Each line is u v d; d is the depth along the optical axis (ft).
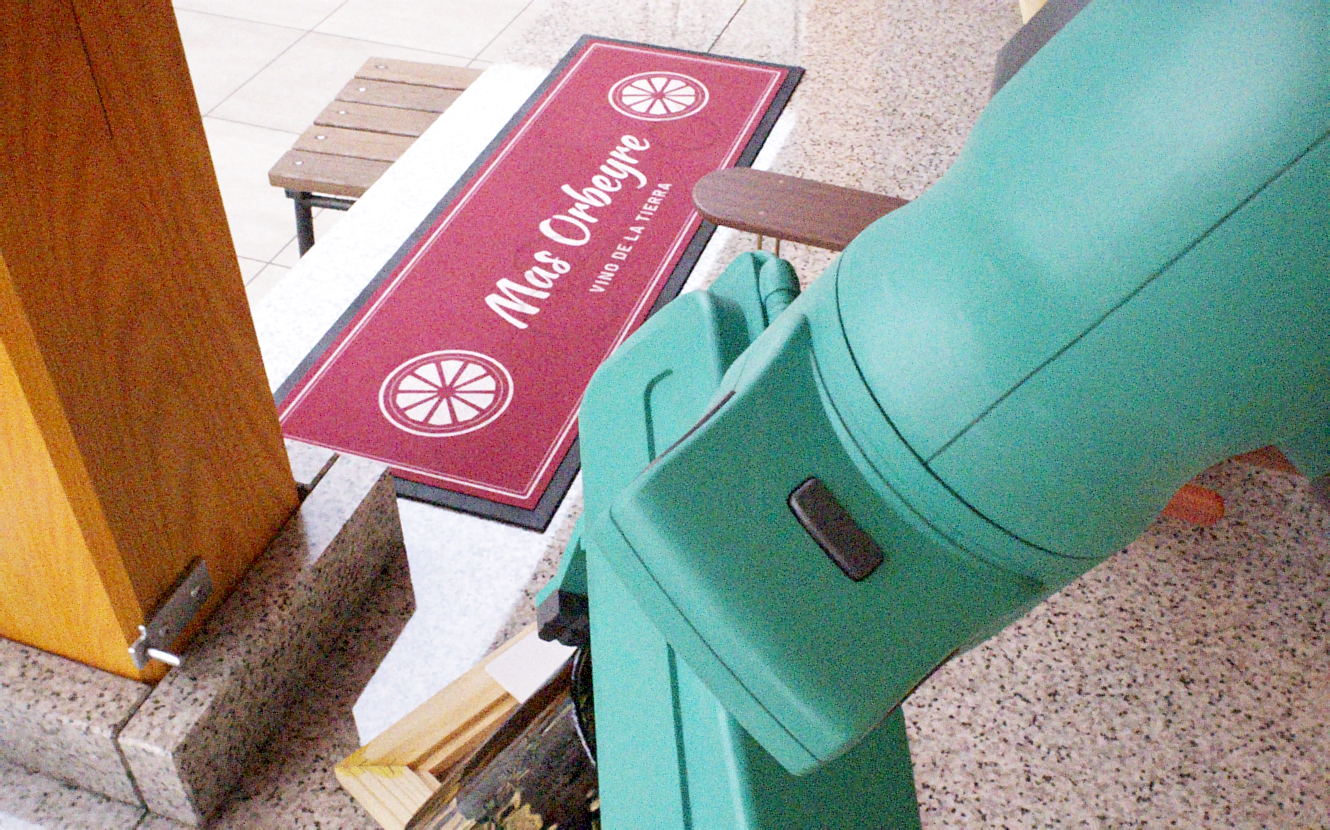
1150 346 0.768
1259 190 0.709
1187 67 0.721
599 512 1.320
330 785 2.260
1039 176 0.787
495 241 3.426
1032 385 0.824
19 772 2.280
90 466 1.906
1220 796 2.238
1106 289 0.766
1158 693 2.394
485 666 2.368
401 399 2.972
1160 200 0.736
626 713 1.169
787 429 0.888
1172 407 0.790
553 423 2.911
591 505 1.338
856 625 0.842
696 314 1.273
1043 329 0.801
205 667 2.188
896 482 0.884
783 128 3.871
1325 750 2.304
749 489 0.856
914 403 0.862
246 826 2.203
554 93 4.000
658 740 1.115
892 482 0.886
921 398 0.860
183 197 1.967
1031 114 0.805
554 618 1.410
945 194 0.879
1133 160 0.743
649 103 3.953
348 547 2.449
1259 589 2.573
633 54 4.183
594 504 1.334
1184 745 2.313
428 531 2.694
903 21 4.378
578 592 1.427
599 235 3.445
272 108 10.194
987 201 0.820
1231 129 0.708
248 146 9.780
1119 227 0.753
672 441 1.257
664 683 1.133
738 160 3.721
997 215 0.810
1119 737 2.325
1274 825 2.198
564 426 2.904
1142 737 2.325
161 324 1.984
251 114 10.127
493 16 11.345
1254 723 2.346
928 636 0.860
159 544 2.101
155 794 2.169
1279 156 0.698
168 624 2.146
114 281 1.866
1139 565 2.620
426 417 2.927
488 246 3.410
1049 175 0.781
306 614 2.356
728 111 3.916
